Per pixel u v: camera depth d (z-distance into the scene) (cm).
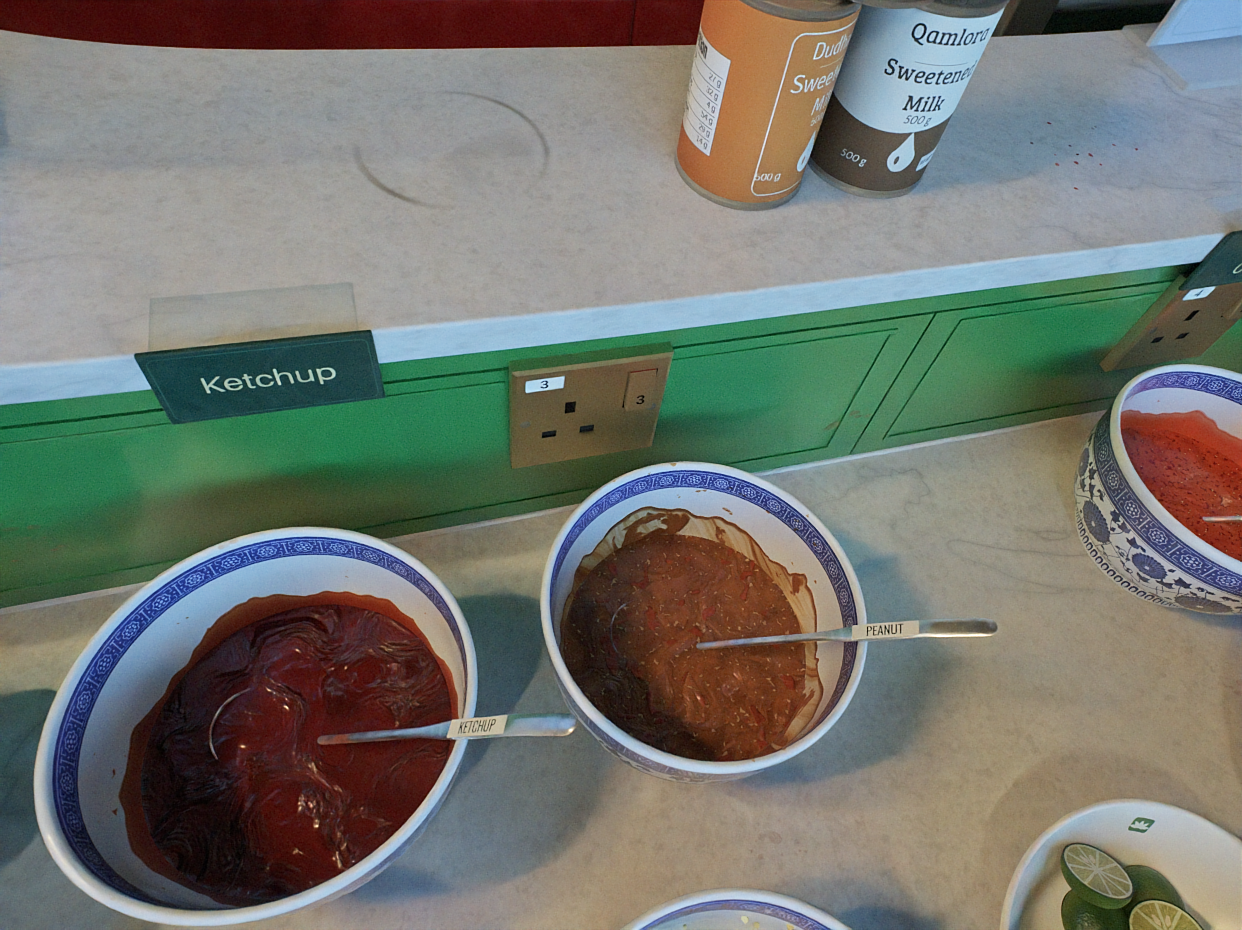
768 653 47.2
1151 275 52.6
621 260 40.5
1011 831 47.4
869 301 44.3
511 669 48.3
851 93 42.7
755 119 39.9
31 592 45.5
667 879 43.2
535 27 64.9
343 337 34.8
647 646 46.3
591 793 45.1
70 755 34.7
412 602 43.4
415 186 41.3
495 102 46.2
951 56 40.0
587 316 38.6
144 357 32.7
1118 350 58.8
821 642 46.4
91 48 43.3
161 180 38.8
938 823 47.0
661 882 43.1
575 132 45.9
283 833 38.5
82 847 32.7
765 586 49.7
